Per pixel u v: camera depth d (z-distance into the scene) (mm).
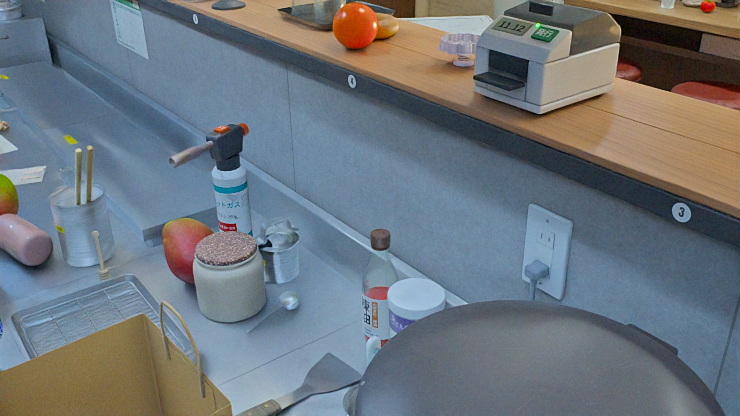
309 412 1075
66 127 2016
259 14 1537
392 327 1087
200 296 1273
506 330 716
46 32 2789
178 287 1378
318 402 1093
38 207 1688
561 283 961
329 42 1322
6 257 1489
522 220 993
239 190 1422
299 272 1418
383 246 1127
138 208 1569
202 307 1283
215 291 1245
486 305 775
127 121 2071
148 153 1840
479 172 1035
